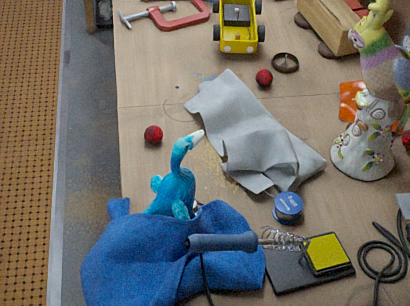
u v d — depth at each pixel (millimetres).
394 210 987
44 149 2274
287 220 957
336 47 1238
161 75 1218
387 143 1008
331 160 1063
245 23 1291
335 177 1035
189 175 854
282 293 867
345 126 1127
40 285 1863
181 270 835
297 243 839
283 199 959
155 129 1056
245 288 862
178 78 1212
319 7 1270
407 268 908
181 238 855
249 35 1276
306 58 1272
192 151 1069
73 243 1984
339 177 1035
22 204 2085
